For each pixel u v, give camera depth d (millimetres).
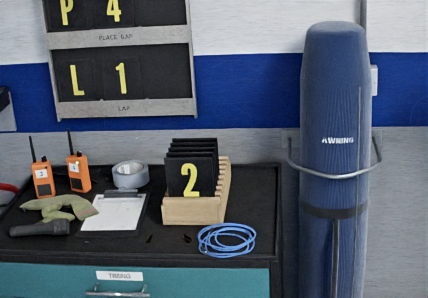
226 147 2036
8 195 2205
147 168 1899
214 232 1610
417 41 1820
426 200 2043
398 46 1833
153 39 1865
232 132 2011
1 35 1945
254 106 1965
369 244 2138
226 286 1542
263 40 1871
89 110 1986
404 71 1864
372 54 1853
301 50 1872
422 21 1792
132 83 1944
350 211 1809
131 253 1537
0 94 1940
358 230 1857
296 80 1915
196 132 2024
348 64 1636
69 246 1598
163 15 1848
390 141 1967
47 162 1811
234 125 2000
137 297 1587
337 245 1811
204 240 1592
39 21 1914
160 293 1573
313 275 1931
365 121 1725
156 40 1865
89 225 1683
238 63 1911
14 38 1946
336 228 1809
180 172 1617
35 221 1726
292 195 2086
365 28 1790
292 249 2177
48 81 1999
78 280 1584
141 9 1847
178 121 2014
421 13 1782
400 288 2205
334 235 1810
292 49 1874
